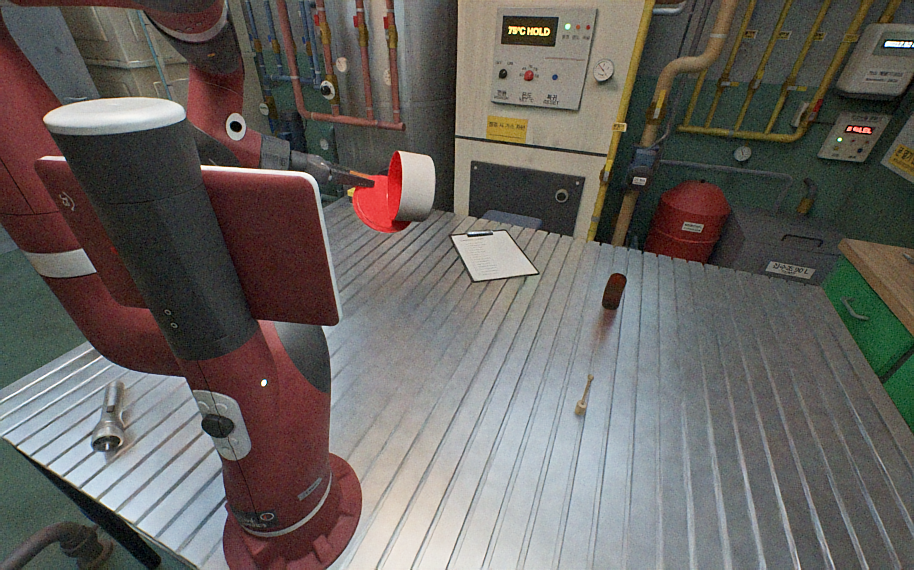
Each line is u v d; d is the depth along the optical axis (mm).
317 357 489
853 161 2110
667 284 1197
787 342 991
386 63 1980
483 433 755
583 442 744
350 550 587
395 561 575
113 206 279
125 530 1105
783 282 1221
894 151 1604
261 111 3243
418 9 1880
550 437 765
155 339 454
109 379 844
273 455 463
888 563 587
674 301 1145
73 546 1159
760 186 2368
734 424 794
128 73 2447
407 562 575
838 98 2035
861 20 1786
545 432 760
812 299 1163
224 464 457
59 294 435
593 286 1179
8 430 739
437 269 1238
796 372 906
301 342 476
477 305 1089
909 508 655
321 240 345
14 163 352
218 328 361
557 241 1414
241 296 377
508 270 1234
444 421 775
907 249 1246
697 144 2376
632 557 586
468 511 639
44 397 801
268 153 739
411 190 768
